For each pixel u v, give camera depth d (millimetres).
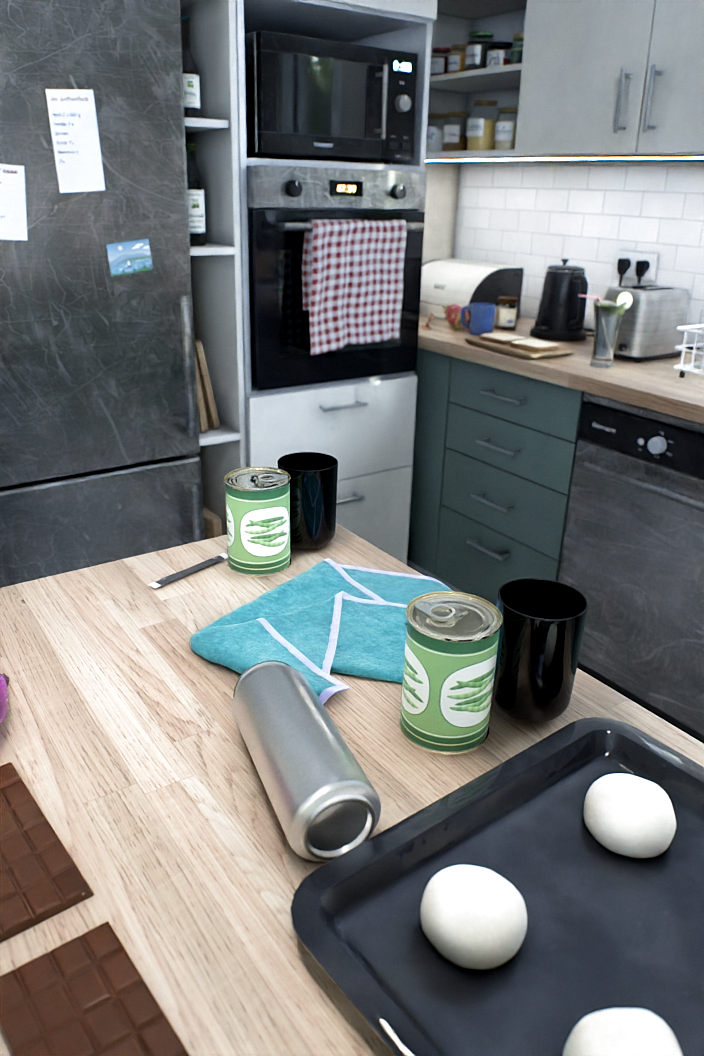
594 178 2537
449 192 3036
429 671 603
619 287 2183
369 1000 409
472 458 2443
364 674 724
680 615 1914
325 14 2018
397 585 895
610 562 2062
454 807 544
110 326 1802
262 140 1939
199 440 2145
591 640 2173
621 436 1945
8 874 497
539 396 2162
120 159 1687
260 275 2041
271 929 474
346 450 2421
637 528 1968
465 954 442
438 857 526
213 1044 406
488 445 2311
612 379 1953
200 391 2142
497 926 442
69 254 1696
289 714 567
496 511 2402
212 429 2239
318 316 2105
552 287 2418
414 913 486
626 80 2011
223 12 1820
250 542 892
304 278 2086
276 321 2114
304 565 942
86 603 843
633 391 1871
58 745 627
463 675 598
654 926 479
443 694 606
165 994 432
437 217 3044
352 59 1997
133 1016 411
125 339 1832
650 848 520
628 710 688
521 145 2342
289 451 2302
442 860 526
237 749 629
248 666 714
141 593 867
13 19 1481
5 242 1615
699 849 538
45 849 520
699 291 2323
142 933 468
